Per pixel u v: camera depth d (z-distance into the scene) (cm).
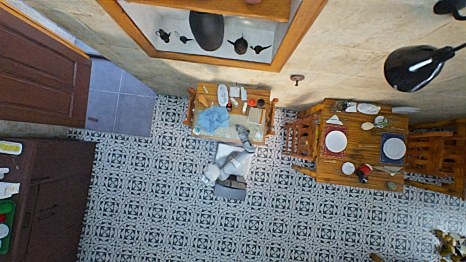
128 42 107.9
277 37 99.1
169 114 235.9
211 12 77.6
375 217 230.5
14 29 151.5
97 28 97.4
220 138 158.1
